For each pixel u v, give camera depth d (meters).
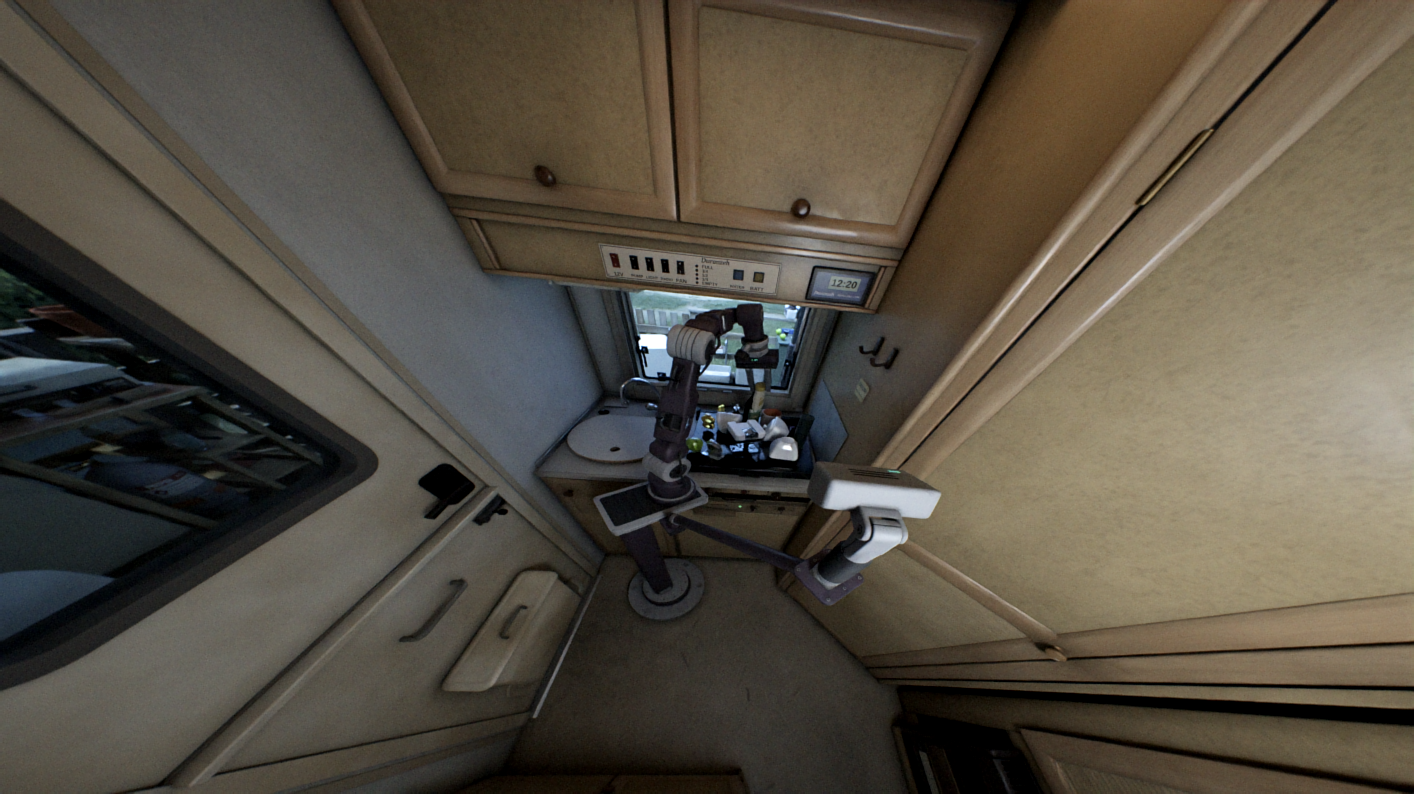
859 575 0.323
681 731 1.048
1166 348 0.303
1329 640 0.319
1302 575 0.314
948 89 0.445
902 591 0.821
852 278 0.664
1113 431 0.361
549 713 1.052
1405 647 0.288
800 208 0.539
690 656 1.233
